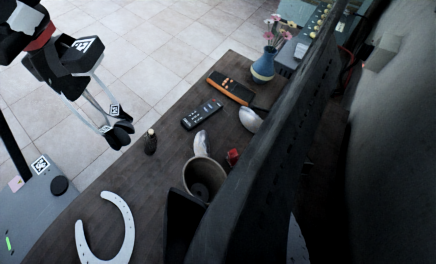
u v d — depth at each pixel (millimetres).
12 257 891
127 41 2032
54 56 364
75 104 1554
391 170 561
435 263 450
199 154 710
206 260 230
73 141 1360
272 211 353
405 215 503
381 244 542
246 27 2176
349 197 676
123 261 576
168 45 1990
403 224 503
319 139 803
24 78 1725
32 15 337
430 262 456
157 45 1991
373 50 898
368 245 575
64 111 1514
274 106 356
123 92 1625
